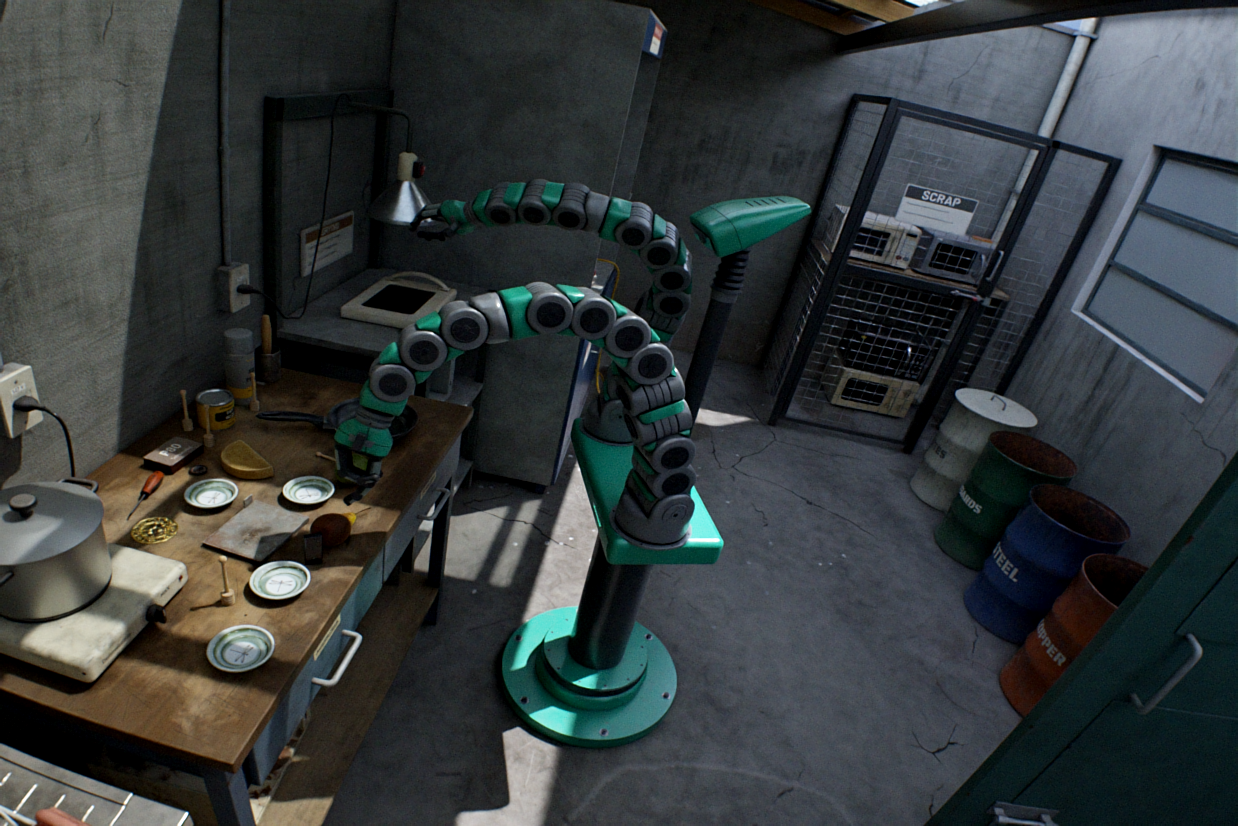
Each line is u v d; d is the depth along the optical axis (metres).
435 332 1.112
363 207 2.286
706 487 3.270
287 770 1.496
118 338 1.306
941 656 2.507
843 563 2.928
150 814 0.767
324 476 1.456
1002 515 2.908
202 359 1.614
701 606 2.530
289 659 1.029
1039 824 1.368
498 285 2.511
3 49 0.858
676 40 3.858
